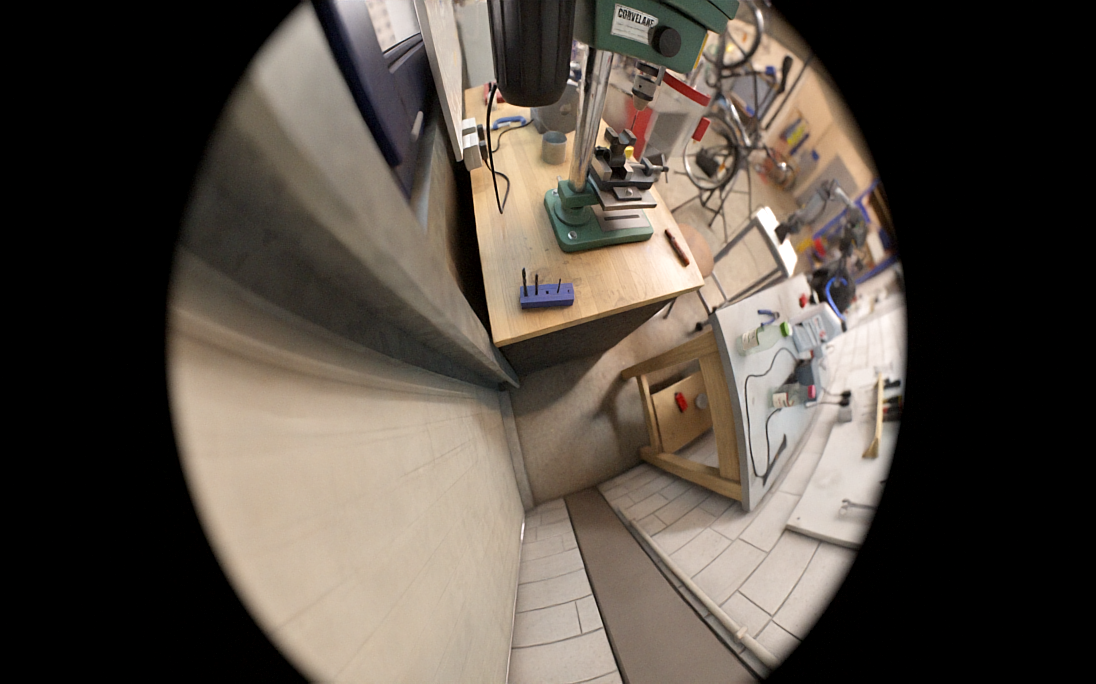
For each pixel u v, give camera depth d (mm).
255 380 60
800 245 1694
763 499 326
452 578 226
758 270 1548
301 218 85
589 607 334
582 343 846
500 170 581
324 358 144
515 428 1179
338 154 53
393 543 156
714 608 153
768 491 333
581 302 467
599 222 484
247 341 56
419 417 320
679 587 275
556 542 688
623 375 1253
